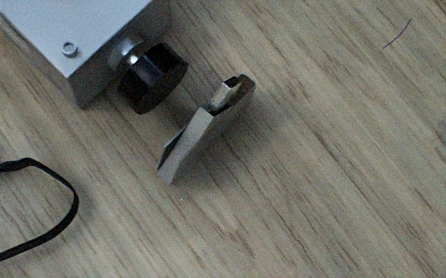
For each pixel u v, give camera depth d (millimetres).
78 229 449
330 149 459
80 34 425
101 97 464
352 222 451
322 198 453
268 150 459
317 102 465
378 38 473
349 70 469
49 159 457
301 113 463
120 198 452
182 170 436
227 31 473
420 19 476
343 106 465
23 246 435
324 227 450
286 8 477
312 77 468
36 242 437
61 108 463
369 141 460
